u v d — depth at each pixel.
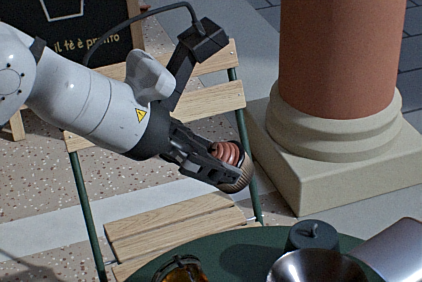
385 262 0.900
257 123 2.461
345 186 2.278
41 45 0.716
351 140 2.232
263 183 2.439
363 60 2.094
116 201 2.380
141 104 0.759
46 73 0.716
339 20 2.019
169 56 1.501
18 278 2.098
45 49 0.722
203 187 2.430
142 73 0.761
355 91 2.152
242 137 1.602
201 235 1.577
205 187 2.429
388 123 2.255
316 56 2.110
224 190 0.886
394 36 2.110
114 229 1.595
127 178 2.482
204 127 2.730
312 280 0.897
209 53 0.771
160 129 0.772
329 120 2.215
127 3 2.643
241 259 1.129
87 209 1.498
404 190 2.387
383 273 0.886
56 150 2.632
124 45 2.704
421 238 0.934
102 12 2.632
